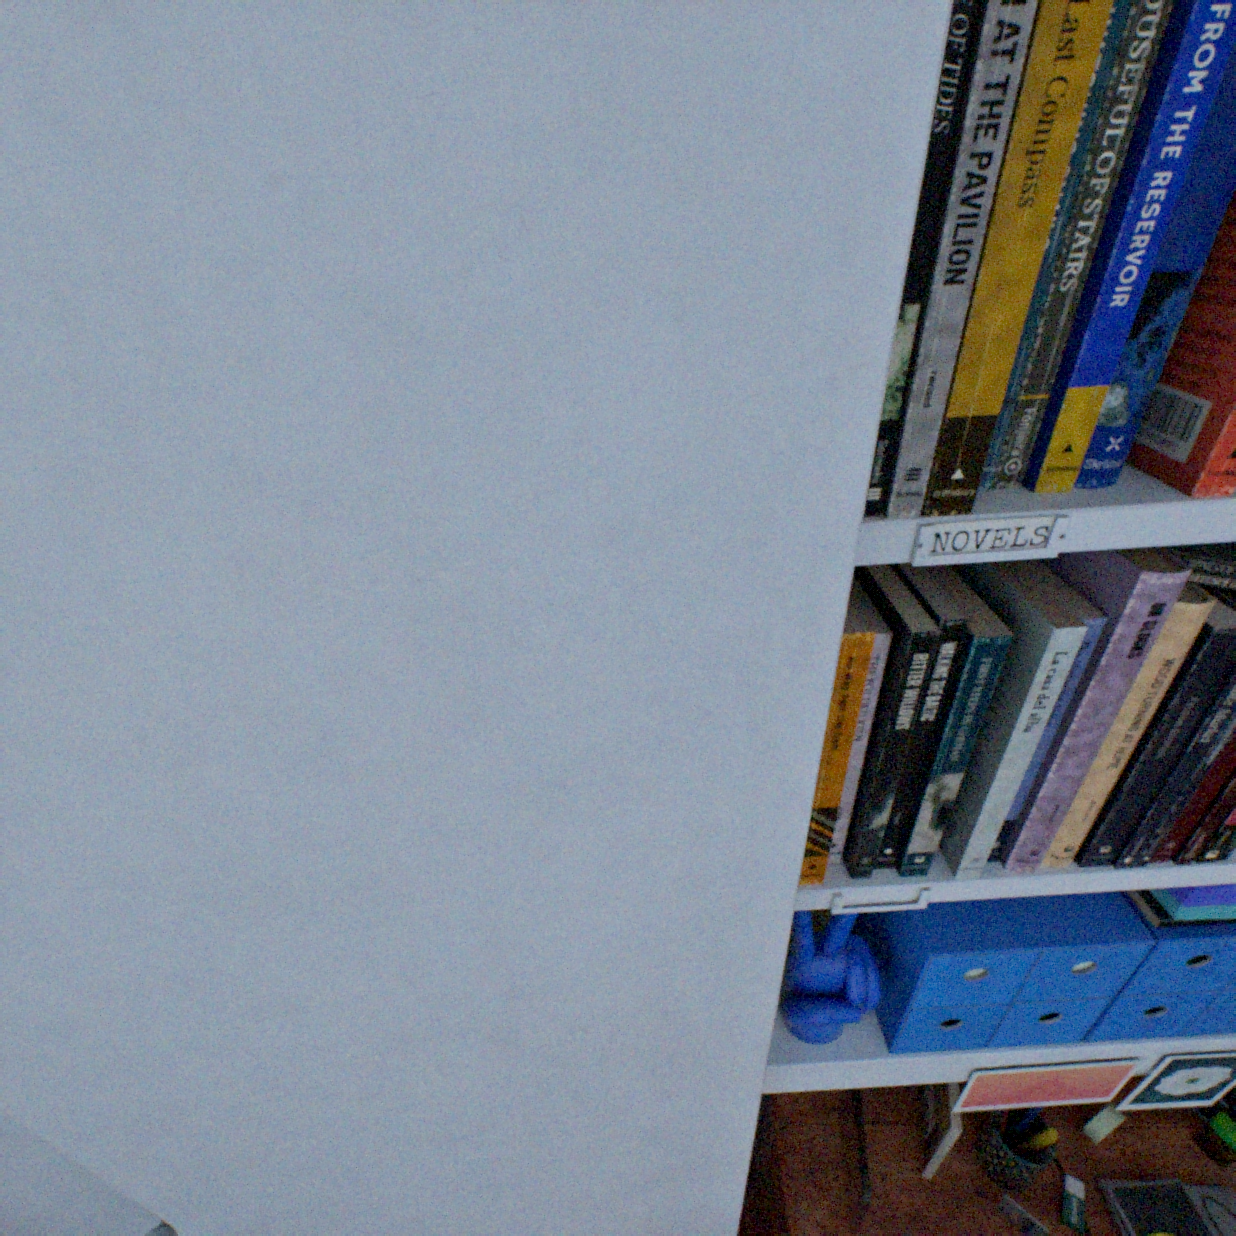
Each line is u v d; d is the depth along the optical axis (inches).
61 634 8.83
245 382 7.28
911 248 10.28
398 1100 17.76
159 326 6.90
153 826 11.03
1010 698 16.30
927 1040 25.93
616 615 9.53
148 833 11.11
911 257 10.36
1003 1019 25.17
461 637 9.48
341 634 9.26
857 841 19.05
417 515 8.36
